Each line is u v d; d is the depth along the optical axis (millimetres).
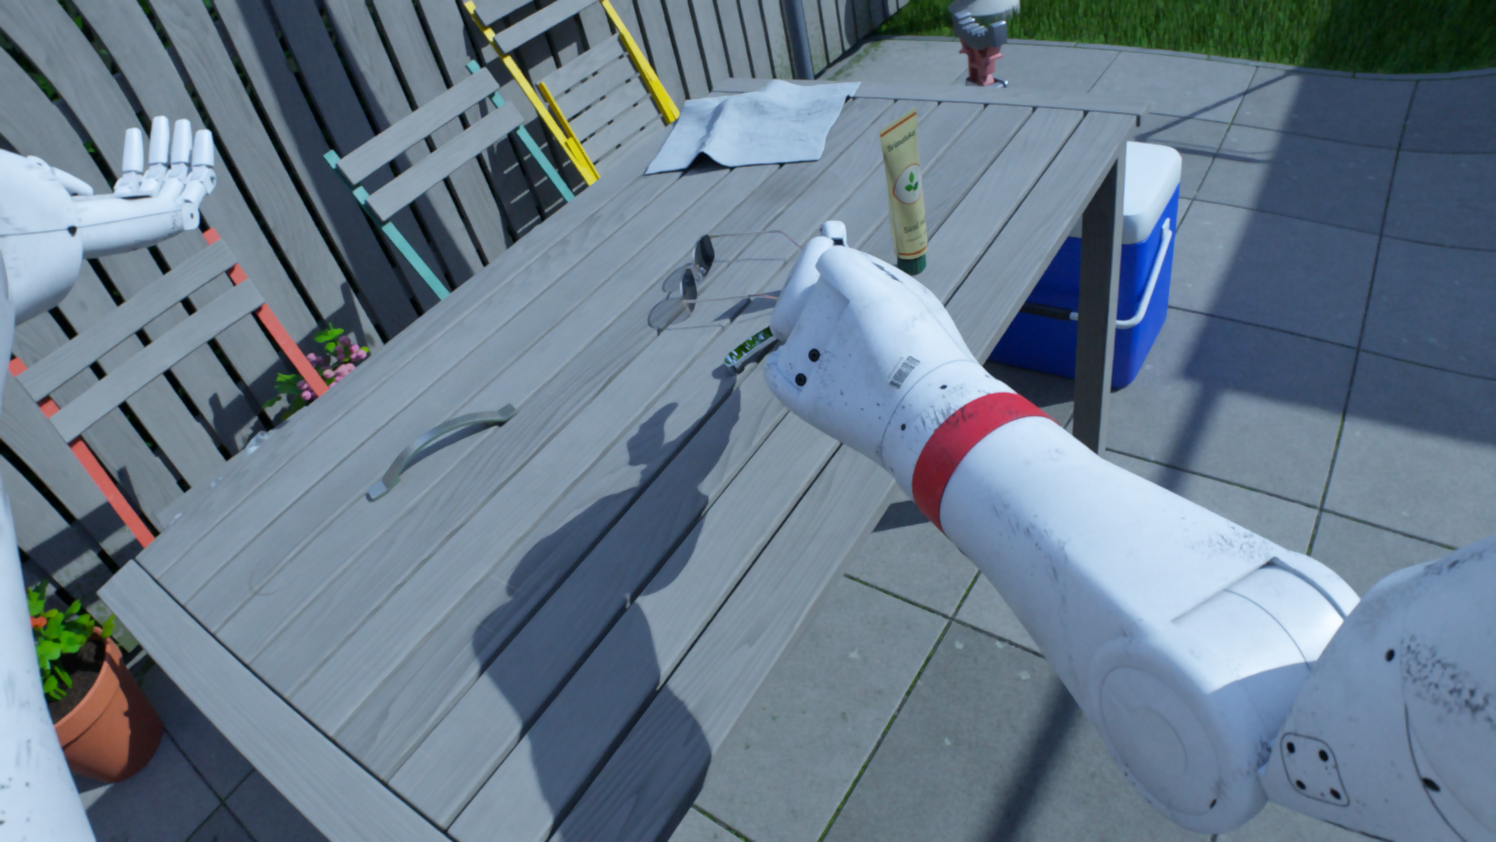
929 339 481
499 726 677
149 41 1554
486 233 2352
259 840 1481
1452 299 1805
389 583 821
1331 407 1669
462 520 866
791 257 1102
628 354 1014
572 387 990
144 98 1579
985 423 429
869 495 769
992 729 1361
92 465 1305
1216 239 2147
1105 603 343
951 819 1273
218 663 792
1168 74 2877
